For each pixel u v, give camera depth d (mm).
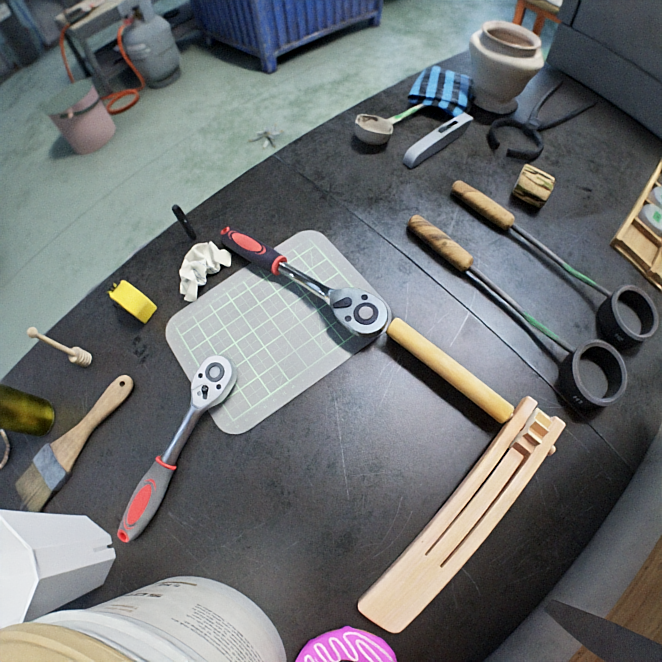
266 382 417
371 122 546
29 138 1970
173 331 446
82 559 289
